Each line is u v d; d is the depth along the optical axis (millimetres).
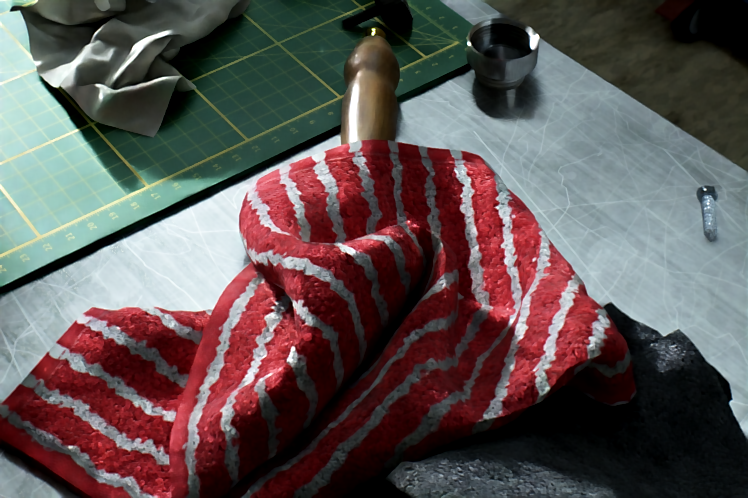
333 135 617
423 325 479
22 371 512
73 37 666
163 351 501
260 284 529
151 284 546
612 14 2183
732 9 2192
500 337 501
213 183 588
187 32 638
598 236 565
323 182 553
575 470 442
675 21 2093
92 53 636
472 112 629
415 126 622
